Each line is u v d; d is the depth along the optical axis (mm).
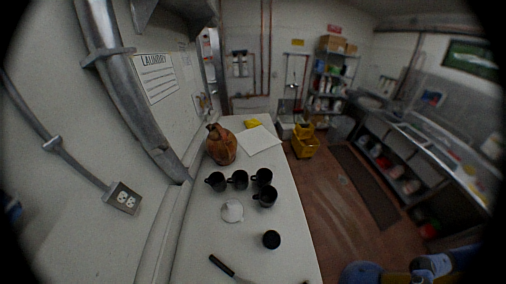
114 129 242
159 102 462
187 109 741
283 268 277
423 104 799
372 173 1398
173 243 319
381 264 477
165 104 508
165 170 424
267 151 792
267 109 2488
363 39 1431
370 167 1499
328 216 1051
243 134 959
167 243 289
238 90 2173
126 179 268
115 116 245
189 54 715
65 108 101
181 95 660
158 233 303
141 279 162
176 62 572
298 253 314
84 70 132
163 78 473
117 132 253
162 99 479
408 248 450
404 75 1014
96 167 176
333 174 1516
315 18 1337
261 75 1957
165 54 460
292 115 2591
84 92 143
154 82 414
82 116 144
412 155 812
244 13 1331
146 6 219
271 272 270
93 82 163
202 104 891
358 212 997
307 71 1959
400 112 1163
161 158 383
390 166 1271
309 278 234
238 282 234
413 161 768
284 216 444
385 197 1025
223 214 441
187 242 349
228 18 1367
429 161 568
